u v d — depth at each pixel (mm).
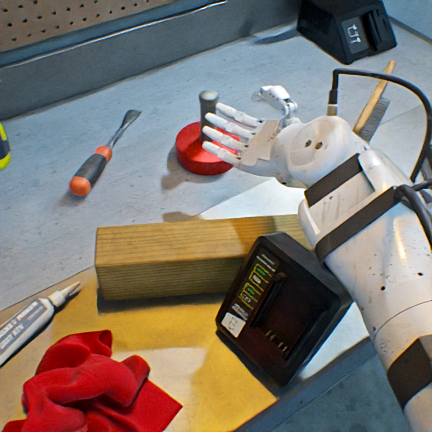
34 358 599
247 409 563
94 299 655
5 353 592
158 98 946
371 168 423
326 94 963
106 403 557
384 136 885
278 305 538
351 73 476
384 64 1037
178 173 812
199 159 788
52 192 779
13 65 839
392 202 393
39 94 903
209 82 983
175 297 659
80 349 571
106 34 910
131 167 820
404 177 457
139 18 944
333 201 448
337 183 454
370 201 411
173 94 955
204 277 628
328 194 458
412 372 330
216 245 607
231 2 1014
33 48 863
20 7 783
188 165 804
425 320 342
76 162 825
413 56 1059
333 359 605
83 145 853
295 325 528
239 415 559
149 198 774
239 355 606
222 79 991
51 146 850
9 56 848
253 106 934
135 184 794
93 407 549
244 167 645
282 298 533
